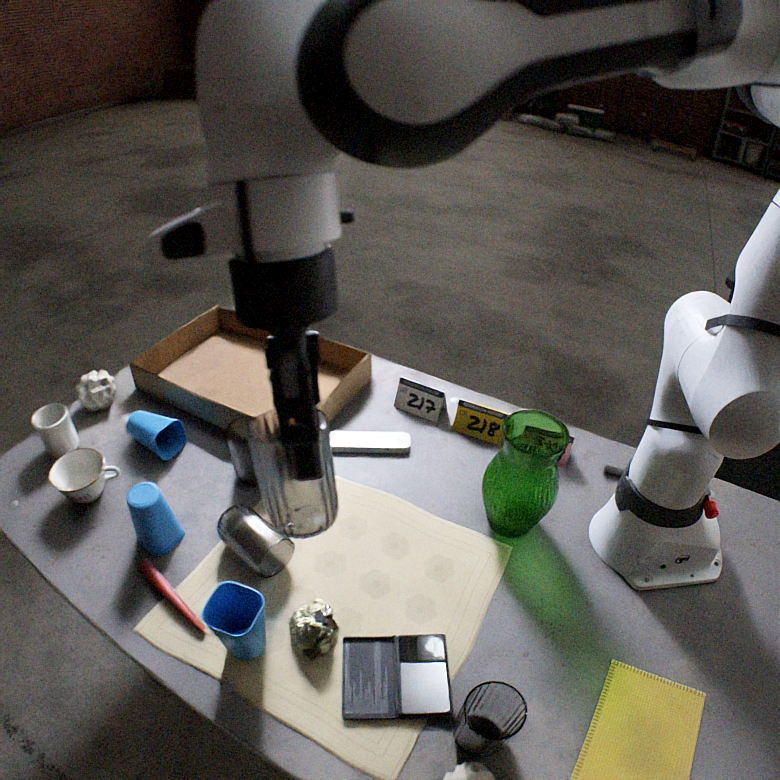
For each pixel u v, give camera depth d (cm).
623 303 295.8
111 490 79.5
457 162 546.3
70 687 113.9
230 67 26.8
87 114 1007.6
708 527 66.2
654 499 62.9
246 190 30.1
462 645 61.9
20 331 254.2
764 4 23.7
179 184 469.1
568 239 373.7
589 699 55.4
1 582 136.1
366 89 20.6
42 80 891.7
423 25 19.4
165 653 58.6
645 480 63.3
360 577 69.8
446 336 257.7
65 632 126.7
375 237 357.7
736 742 48.7
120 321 262.5
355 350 103.3
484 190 462.5
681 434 59.3
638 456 65.1
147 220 387.9
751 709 51.8
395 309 277.3
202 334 113.7
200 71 27.9
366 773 48.7
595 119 773.4
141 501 66.1
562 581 69.6
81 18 899.0
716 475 152.0
